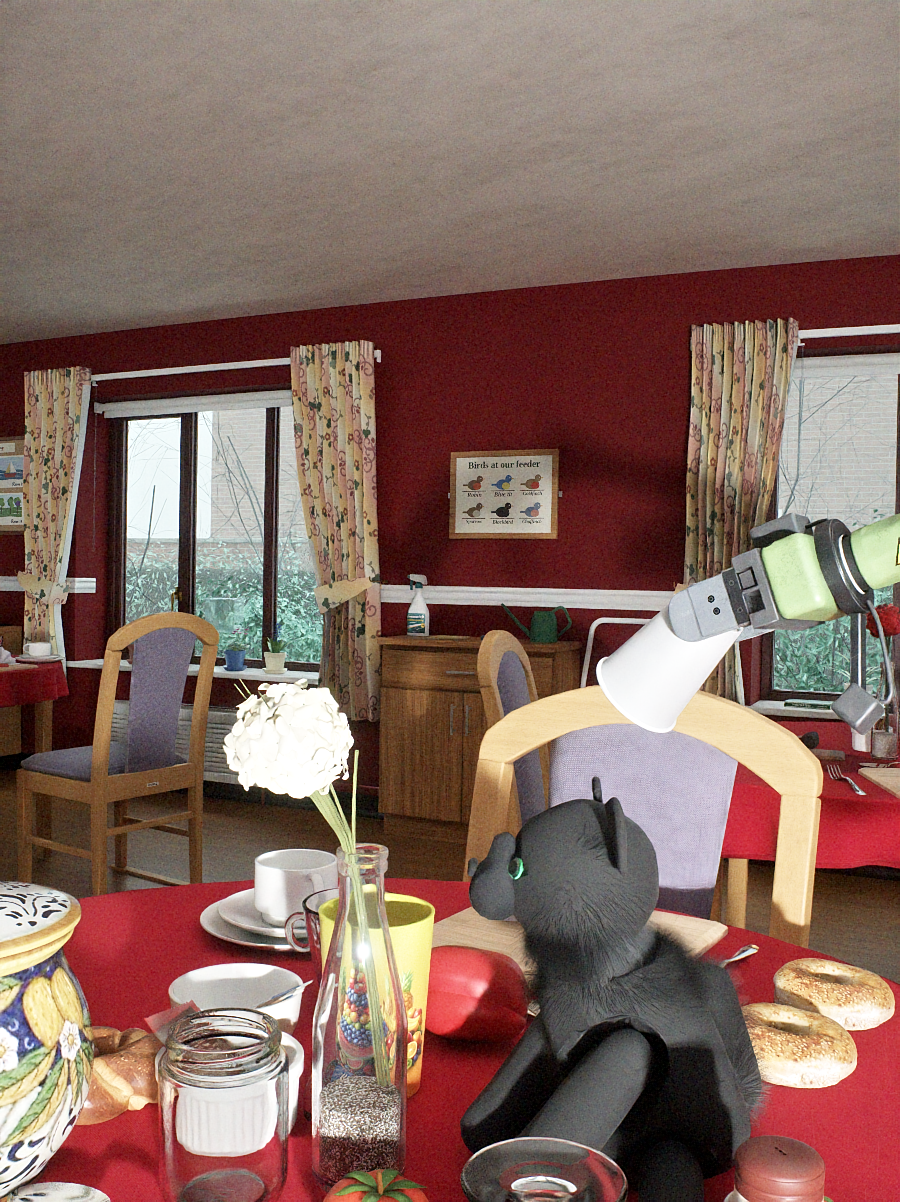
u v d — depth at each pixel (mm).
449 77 2681
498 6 2329
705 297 4345
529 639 4674
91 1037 636
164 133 3050
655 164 3227
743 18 2347
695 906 1293
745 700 4308
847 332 4059
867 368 4242
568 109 2855
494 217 3752
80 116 2930
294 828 4758
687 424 4386
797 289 4194
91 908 1139
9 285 4721
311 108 2876
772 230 3810
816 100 2748
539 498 4647
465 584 4811
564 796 1397
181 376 5449
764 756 1291
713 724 1331
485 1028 800
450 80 2697
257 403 5450
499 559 4741
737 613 757
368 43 2508
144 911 1135
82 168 3321
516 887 625
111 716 3425
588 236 3940
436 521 4865
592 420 4553
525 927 628
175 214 3761
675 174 3303
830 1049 758
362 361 4838
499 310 4720
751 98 2752
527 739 1451
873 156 3103
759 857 1908
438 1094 744
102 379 5585
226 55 2574
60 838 4469
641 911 613
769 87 2684
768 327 4092
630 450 4487
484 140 3077
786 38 2430
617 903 603
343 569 4930
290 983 821
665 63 2576
